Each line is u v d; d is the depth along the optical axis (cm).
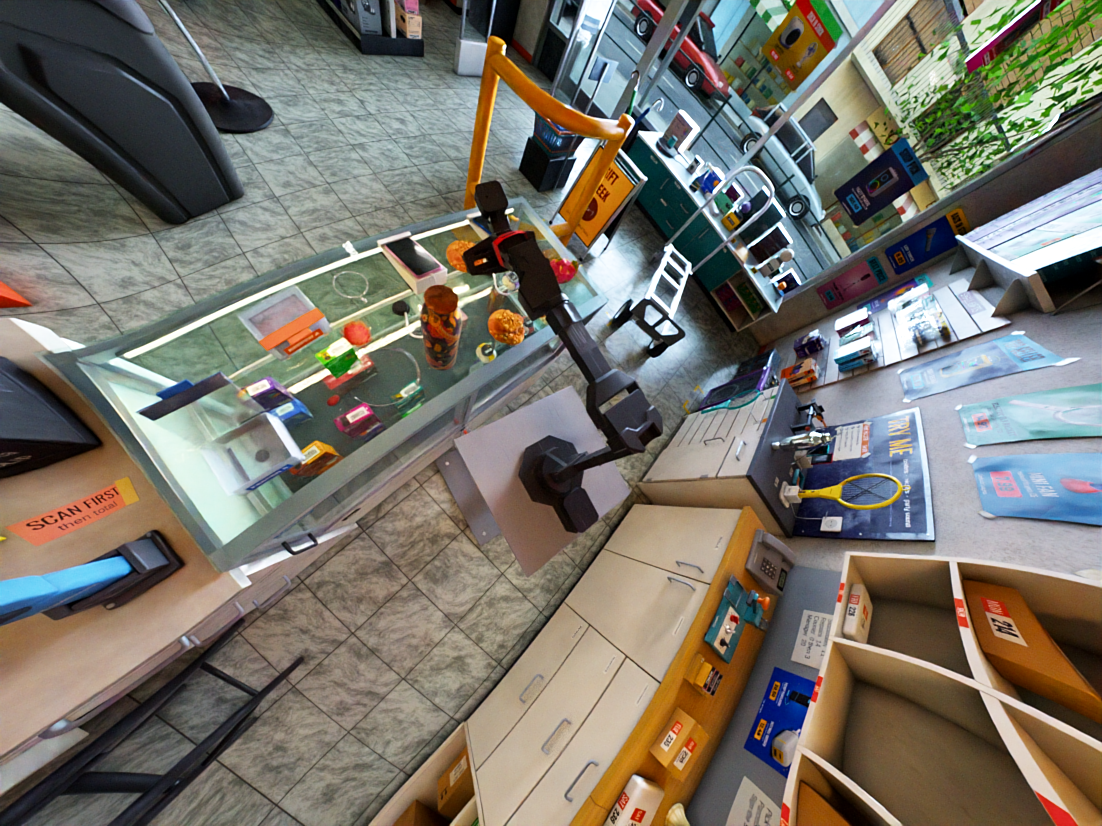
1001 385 87.0
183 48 128.7
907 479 94.0
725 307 304.2
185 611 33.5
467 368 110.4
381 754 93.0
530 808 58.9
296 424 78.2
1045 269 92.7
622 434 38.0
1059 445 65.1
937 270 173.9
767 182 174.5
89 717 31.1
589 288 93.5
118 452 34.5
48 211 90.0
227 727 57.5
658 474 177.0
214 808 70.4
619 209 191.0
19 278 82.7
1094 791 36.2
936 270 174.9
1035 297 94.3
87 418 33.8
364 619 108.2
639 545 137.1
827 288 255.2
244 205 125.6
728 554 94.6
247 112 133.8
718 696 75.7
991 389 89.1
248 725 75.5
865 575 72.7
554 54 283.8
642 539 139.6
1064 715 42.0
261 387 55.1
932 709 47.2
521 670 114.2
